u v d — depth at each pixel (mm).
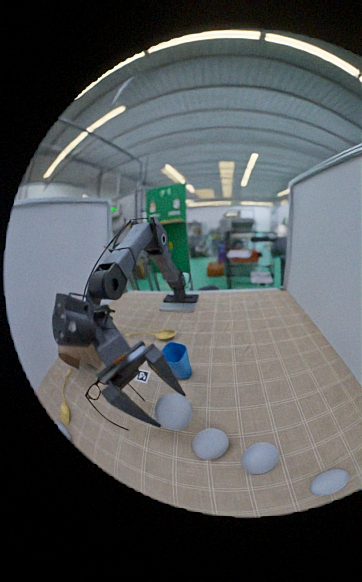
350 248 321
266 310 620
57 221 158
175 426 100
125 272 210
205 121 3268
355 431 96
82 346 79
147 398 192
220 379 296
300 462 71
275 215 6638
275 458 78
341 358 325
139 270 3006
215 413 201
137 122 1942
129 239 249
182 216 1573
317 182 420
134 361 127
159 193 1410
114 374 96
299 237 629
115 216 1313
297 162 7210
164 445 90
